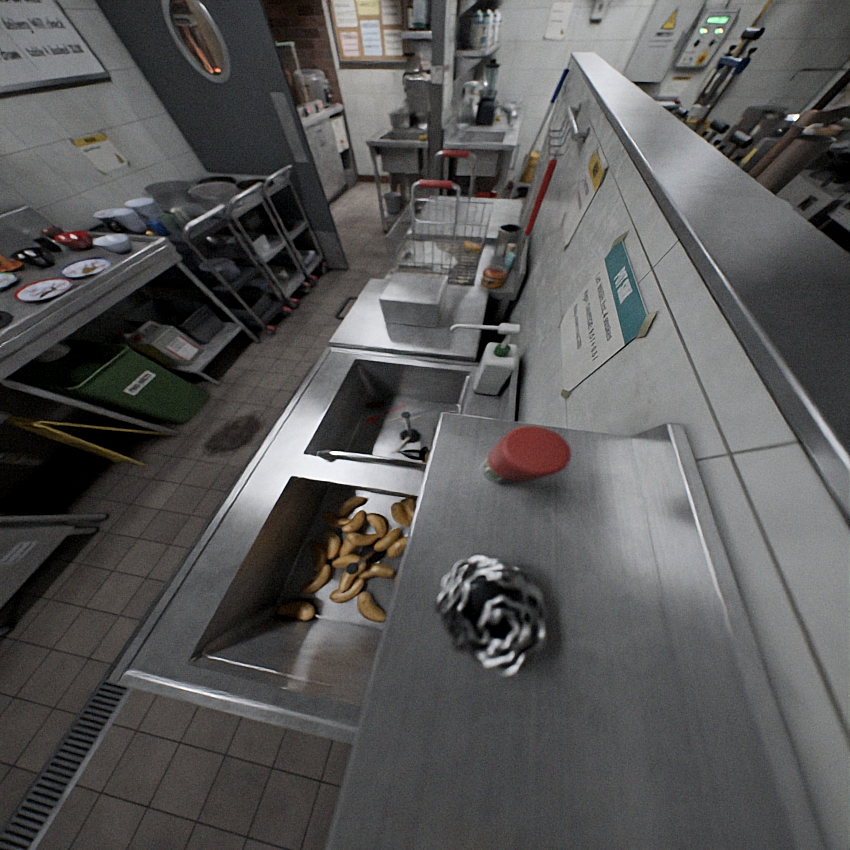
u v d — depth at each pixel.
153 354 1.627
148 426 1.511
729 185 0.284
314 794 0.905
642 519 0.195
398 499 0.920
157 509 1.438
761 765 0.110
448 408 1.132
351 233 3.260
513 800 0.126
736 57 1.027
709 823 0.121
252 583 0.623
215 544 0.589
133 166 1.665
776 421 0.143
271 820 0.876
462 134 2.534
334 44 3.017
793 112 2.969
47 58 1.275
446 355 0.886
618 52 2.778
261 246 1.981
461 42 2.216
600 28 2.663
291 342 2.171
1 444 1.416
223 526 0.610
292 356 2.081
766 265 0.194
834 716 0.103
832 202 1.840
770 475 0.140
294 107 1.652
